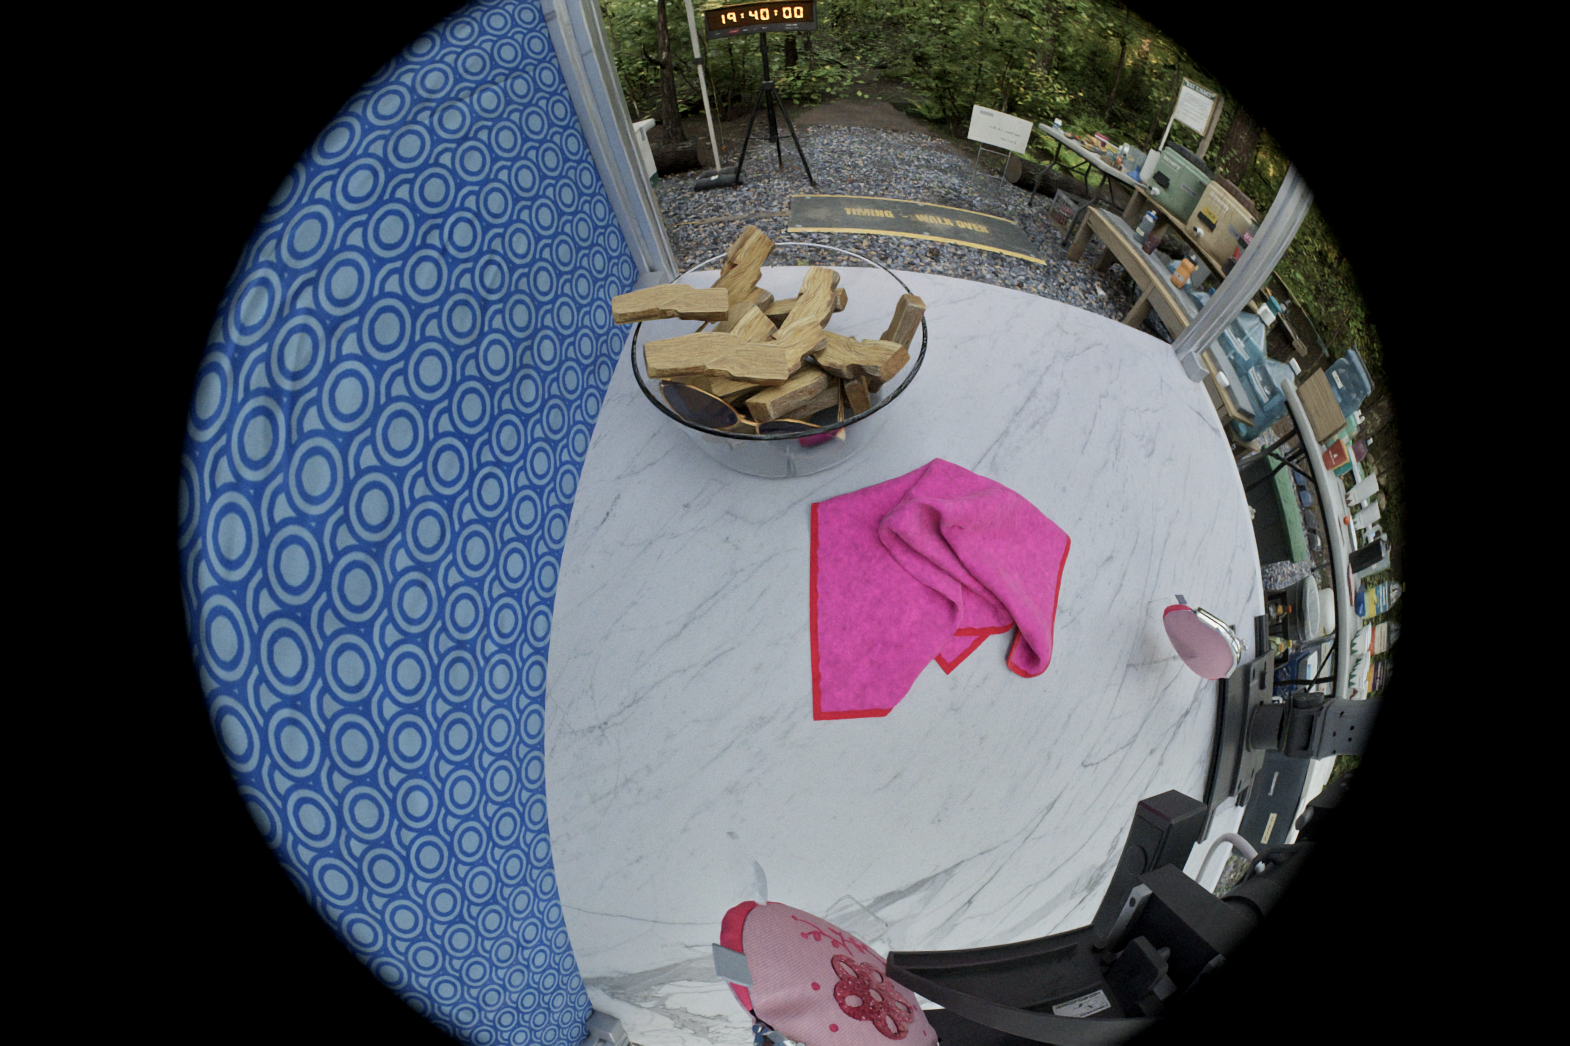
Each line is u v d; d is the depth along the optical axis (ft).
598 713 0.884
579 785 0.810
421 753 0.411
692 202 5.911
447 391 0.542
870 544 0.983
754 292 1.065
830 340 0.953
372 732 0.303
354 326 0.259
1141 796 0.661
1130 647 0.845
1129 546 0.949
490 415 0.691
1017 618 0.831
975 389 1.156
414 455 0.479
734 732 0.863
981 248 4.947
